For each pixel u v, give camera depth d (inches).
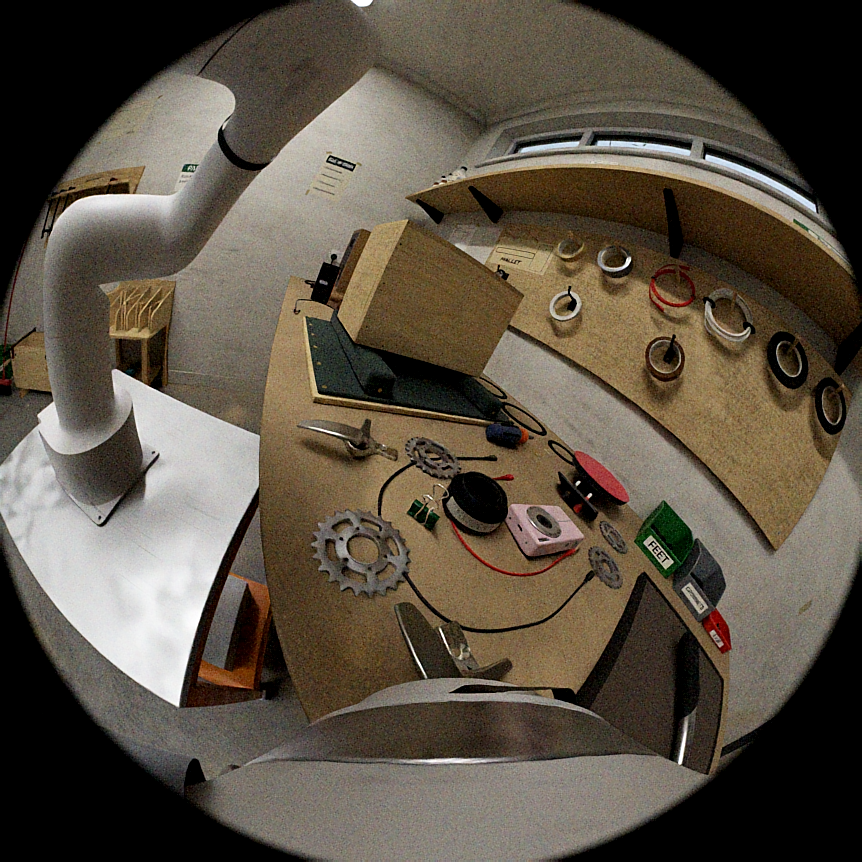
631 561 11.50
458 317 16.68
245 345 53.39
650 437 18.66
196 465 8.78
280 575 4.71
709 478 13.42
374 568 5.98
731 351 11.31
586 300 23.58
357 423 11.55
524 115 27.52
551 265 27.02
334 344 17.21
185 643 3.39
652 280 16.44
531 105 23.96
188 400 45.29
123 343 30.69
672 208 10.11
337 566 5.54
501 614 6.29
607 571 9.89
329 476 8.15
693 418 14.77
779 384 7.18
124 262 2.62
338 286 35.34
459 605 6.14
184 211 3.18
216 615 13.46
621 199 15.00
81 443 2.94
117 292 21.03
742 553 8.99
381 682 3.61
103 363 3.58
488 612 6.22
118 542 3.81
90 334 2.53
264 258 43.35
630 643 5.63
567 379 26.36
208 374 51.38
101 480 3.84
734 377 11.29
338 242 49.66
